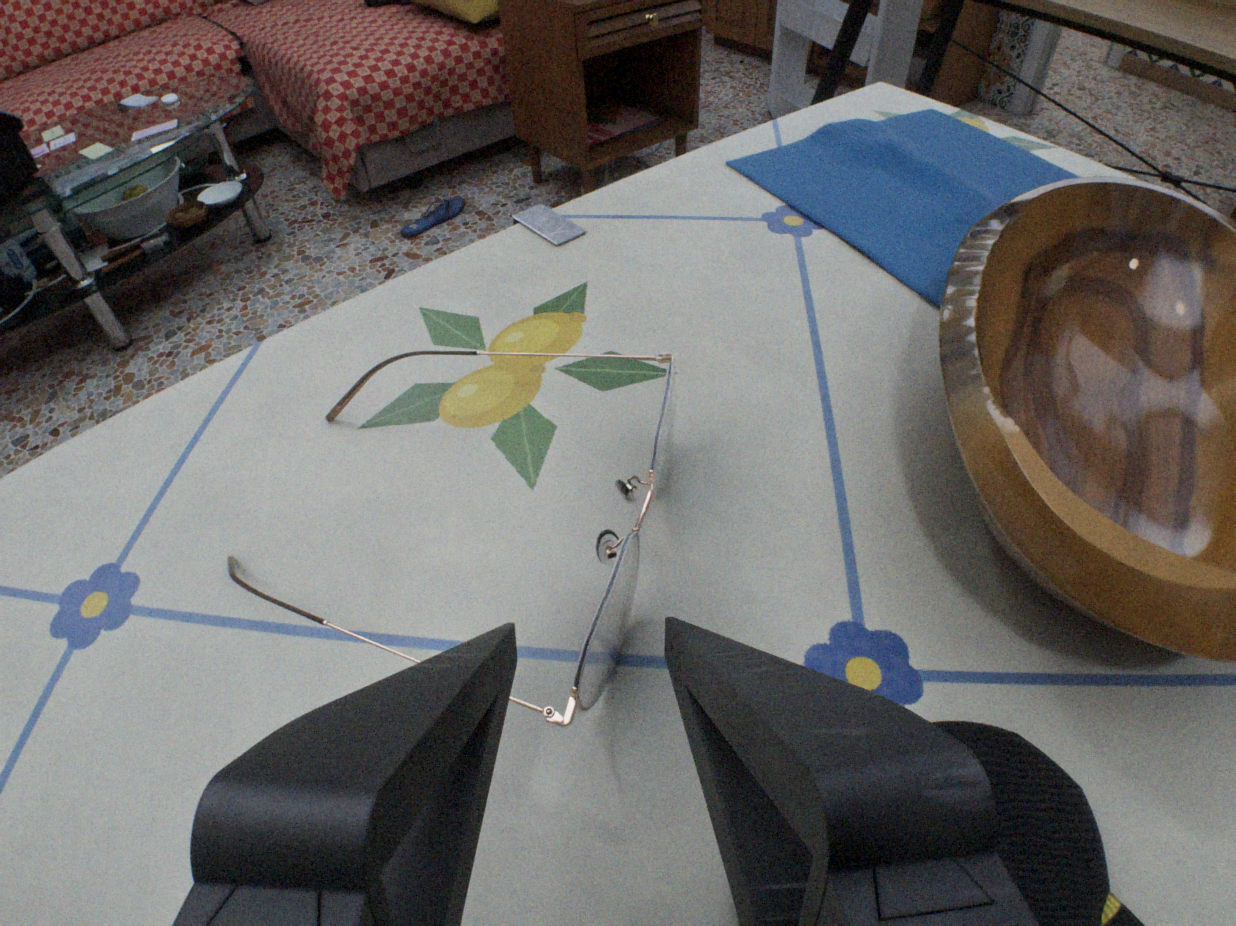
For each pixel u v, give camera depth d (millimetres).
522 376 277
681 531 223
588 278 322
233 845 63
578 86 1555
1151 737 168
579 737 180
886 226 342
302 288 1683
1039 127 2215
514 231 354
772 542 218
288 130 2138
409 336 299
